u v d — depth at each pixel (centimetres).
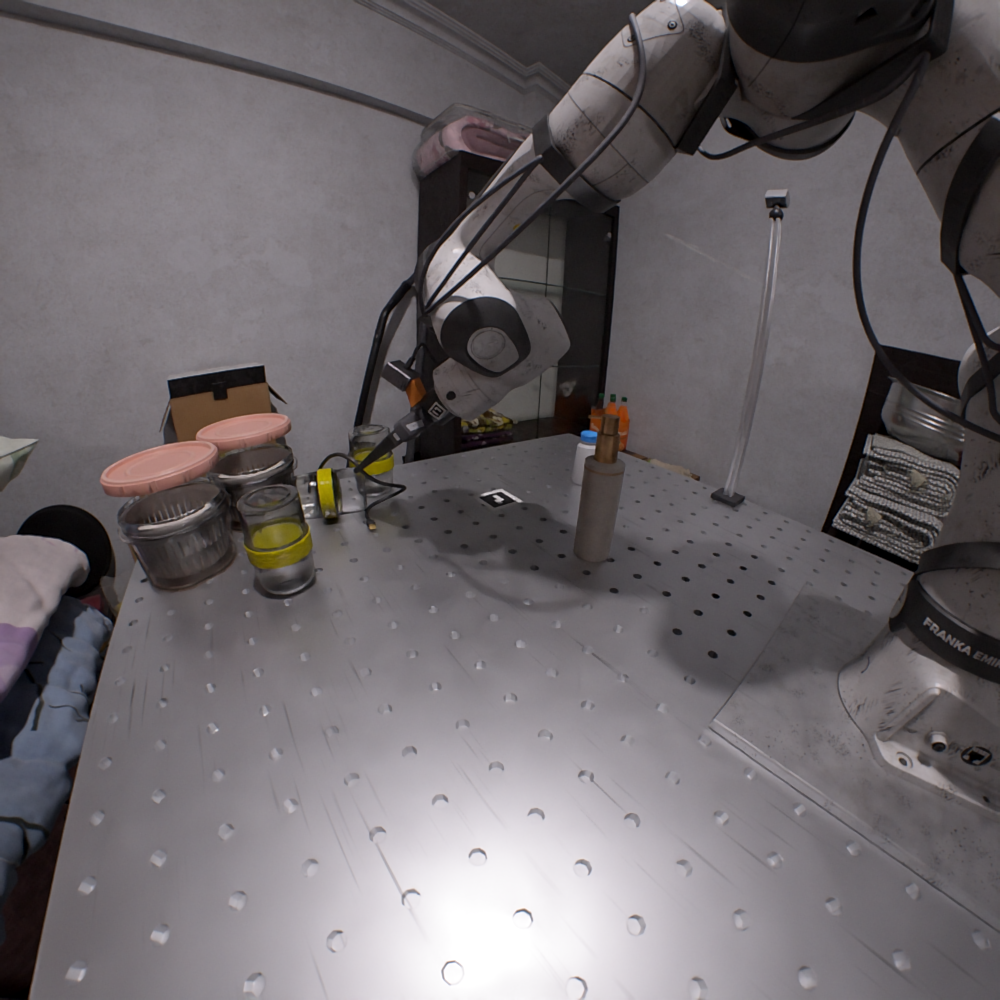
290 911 14.5
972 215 13.3
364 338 159.5
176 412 94.1
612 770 25.8
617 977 12.6
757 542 59.8
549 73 143.8
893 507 70.7
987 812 14.8
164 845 15.7
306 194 116.4
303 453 155.4
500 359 41.0
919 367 89.1
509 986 12.4
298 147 105.9
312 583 45.7
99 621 61.4
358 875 17.4
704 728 28.8
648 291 173.5
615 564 53.6
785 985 10.9
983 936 9.8
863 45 10.9
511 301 37.7
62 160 57.6
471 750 27.4
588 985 12.4
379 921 15.0
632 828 22.0
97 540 92.9
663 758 26.5
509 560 53.7
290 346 136.2
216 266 104.1
